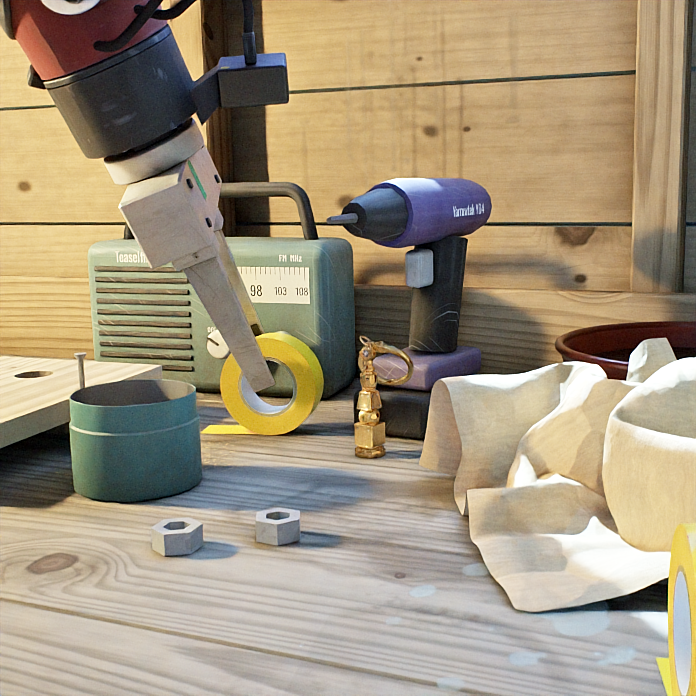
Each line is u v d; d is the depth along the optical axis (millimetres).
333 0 906
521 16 841
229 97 605
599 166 836
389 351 639
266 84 603
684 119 768
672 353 582
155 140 612
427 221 666
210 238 606
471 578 452
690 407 488
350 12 901
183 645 395
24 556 491
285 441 686
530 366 823
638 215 787
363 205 630
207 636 402
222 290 655
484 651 384
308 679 366
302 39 924
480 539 484
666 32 756
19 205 1090
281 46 934
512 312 821
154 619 419
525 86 850
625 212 834
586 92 830
